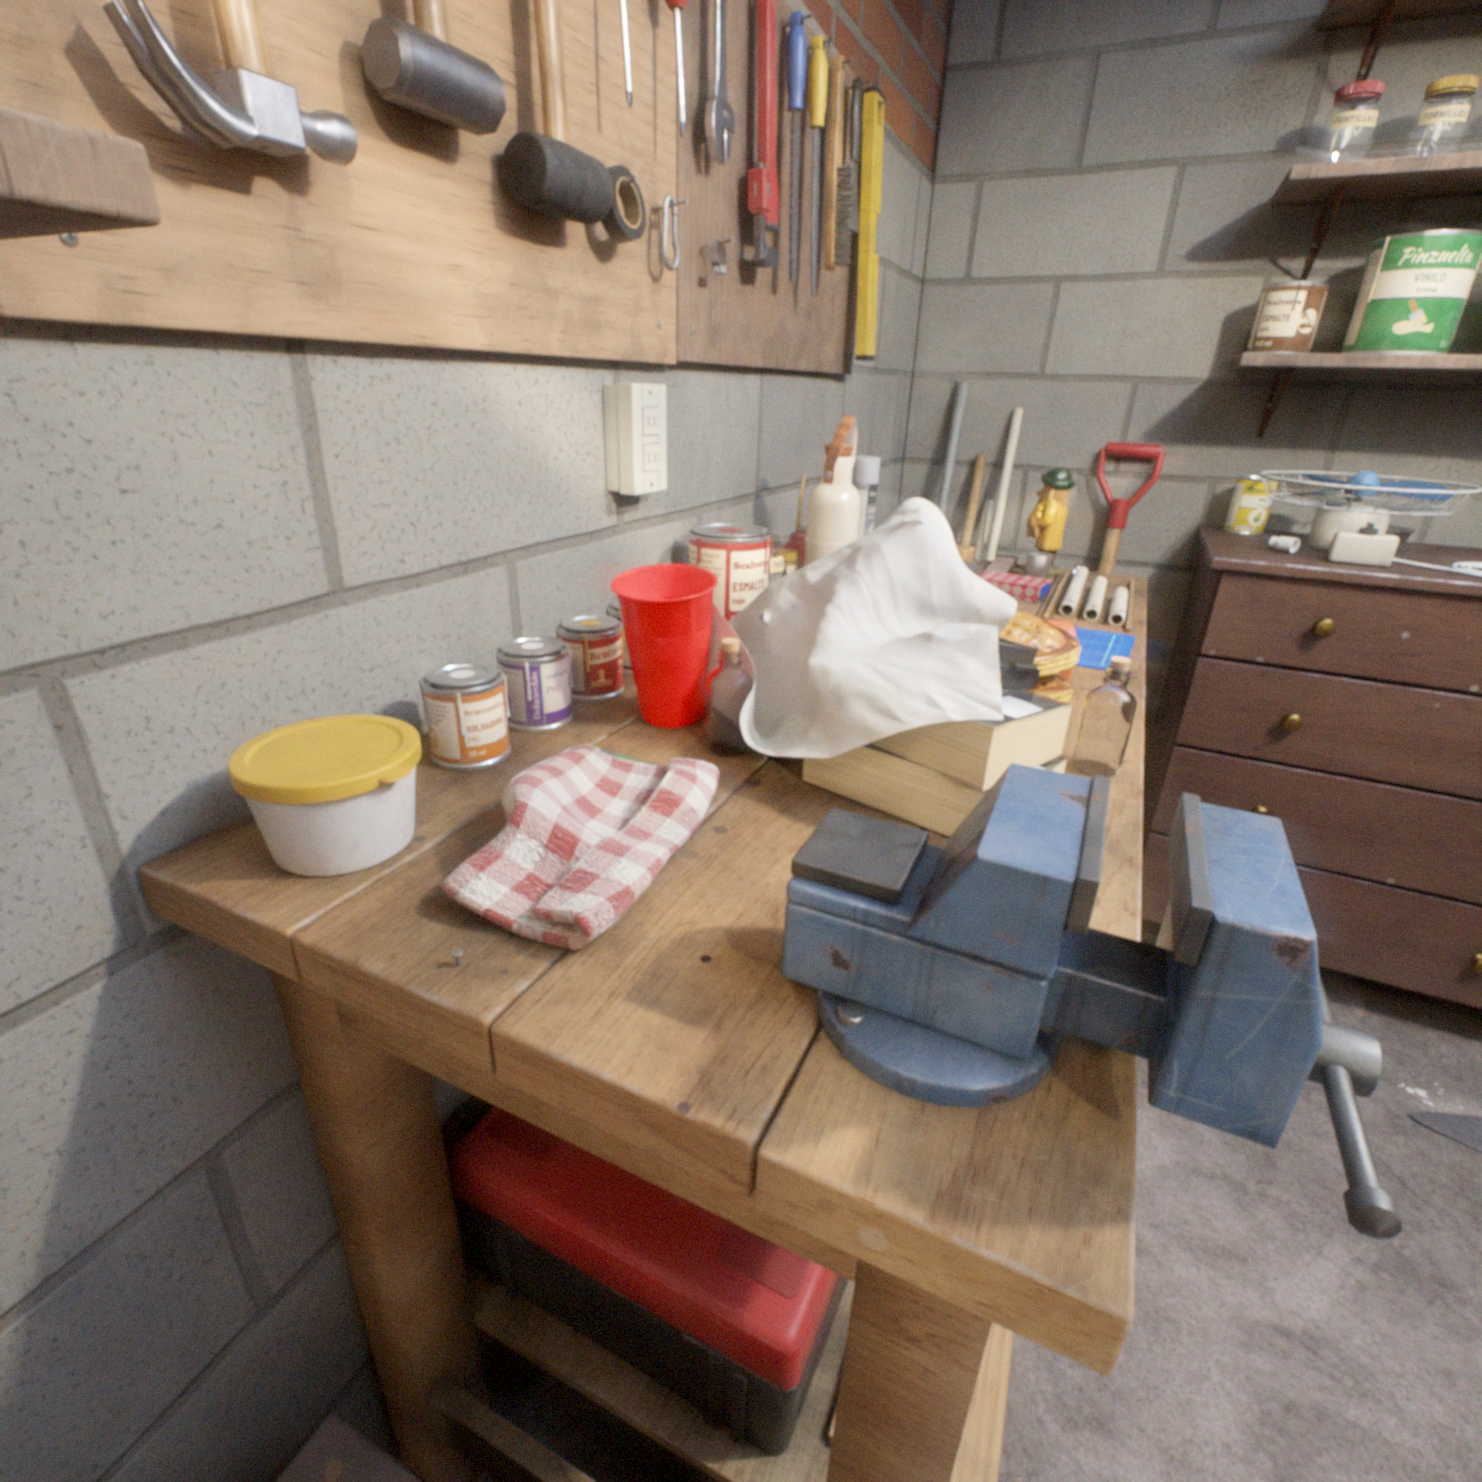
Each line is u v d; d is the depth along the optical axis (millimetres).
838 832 408
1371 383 1579
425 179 593
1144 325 1707
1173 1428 968
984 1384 778
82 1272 544
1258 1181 1278
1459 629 1312
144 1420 611
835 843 398
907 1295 415
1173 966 338
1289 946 277
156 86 415
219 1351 662
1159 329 1698
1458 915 1459
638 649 702
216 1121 615
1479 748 1357
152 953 543
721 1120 349
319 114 479
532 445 782
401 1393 810
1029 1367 1025
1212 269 1624
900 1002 379
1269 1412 986
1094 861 312
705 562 997
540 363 769
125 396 463
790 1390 678
